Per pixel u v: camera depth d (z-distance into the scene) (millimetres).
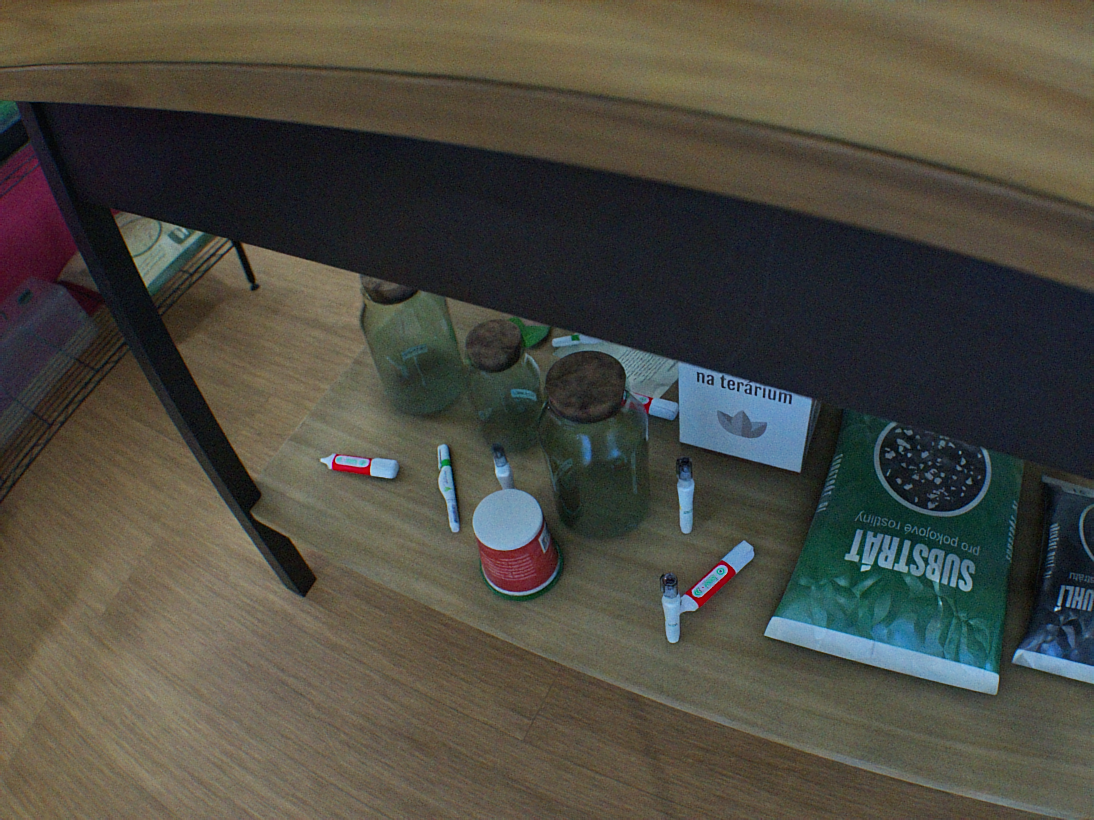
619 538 971
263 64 366
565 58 310
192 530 1205
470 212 430
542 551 883
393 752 982
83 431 1345
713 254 391
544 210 410
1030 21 233
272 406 1401
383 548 951
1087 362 350
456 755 987
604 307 445
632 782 974
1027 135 262
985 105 261
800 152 299
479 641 1106
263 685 1030
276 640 1083
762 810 949
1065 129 255
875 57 265
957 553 872
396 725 1009
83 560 1143
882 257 356
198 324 1560
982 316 356
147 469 1289
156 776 906
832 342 402
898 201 298
